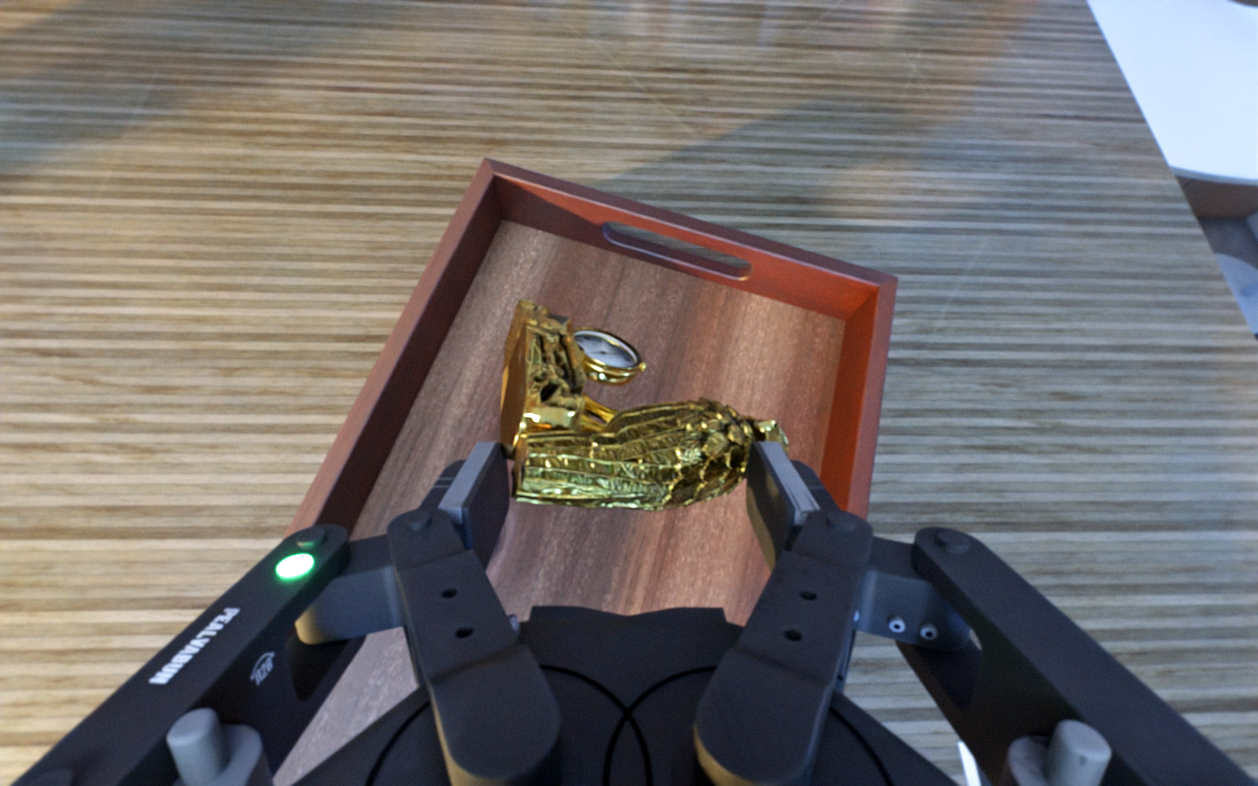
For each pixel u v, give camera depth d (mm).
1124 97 466
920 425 344
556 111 423
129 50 421
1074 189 424
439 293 298
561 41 452
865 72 459
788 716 59
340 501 261
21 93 399
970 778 274
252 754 72
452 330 328
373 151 398
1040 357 367
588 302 341
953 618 99
